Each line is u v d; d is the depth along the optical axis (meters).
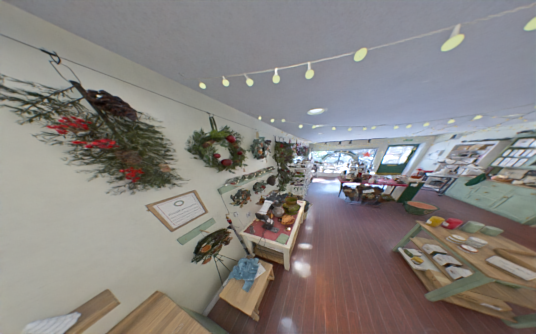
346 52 0.404
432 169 3.774
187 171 0.623
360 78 0.559
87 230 0.370
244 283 0.847
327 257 1.345
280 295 1.009
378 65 0.475
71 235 0.346
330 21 0.304
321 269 1.213
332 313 0.884
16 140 0.267
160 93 0.480
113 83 0.374
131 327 0.478
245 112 0.954
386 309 0.893
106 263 0.415
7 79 0.231
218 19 0.289
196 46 0.358
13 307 0.290
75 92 0.321
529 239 1.469
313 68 0.476
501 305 0.781
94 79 0.343
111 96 0.322
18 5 0.247
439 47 0.401
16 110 0.240
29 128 0.277
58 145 0.310
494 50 0.424
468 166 2.220
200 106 0.635
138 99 0.427
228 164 0.721
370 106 0.942
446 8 0.287
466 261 0.753
